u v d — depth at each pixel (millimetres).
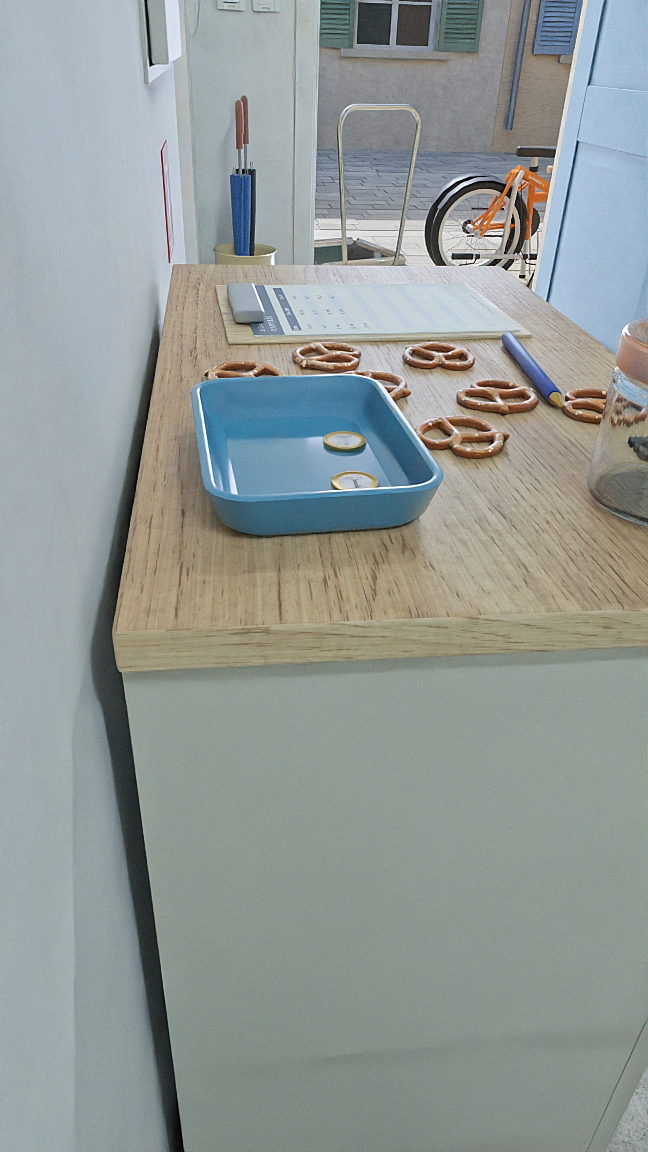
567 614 319
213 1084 516
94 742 337
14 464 226
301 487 388
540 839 416
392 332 612
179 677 329
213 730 348
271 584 327
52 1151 246
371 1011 491
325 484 391
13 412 227
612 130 2396
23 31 261
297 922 432
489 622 317
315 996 474
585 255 2593
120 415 460
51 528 270
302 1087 532
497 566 344
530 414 492
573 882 441
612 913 462
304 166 2666
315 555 347
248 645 309
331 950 450
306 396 466
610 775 395
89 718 327
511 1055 541
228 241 2776
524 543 361
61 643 279
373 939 449
